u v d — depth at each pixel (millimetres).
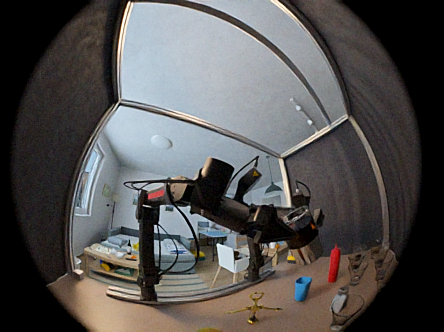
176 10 319
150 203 342
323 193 615
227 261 1154
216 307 228
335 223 459
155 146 2144
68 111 145
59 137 136
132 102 511
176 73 959
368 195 277
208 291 332
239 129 1793
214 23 485
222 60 846
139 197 372
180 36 584
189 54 775
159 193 312
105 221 2067
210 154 2514
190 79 1045
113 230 1865
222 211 188
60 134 138
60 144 147
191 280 1422
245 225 191
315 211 258
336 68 211
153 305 177
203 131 1859
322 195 619
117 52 212
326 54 181
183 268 1672
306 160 812
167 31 509
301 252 133
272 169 3162
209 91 1200
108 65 239
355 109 303
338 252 216
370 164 289
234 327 113
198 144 2188
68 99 122
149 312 132
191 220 3662
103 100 345
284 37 499
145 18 308
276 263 1107
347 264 187
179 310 188
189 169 3260
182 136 1969
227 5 304
